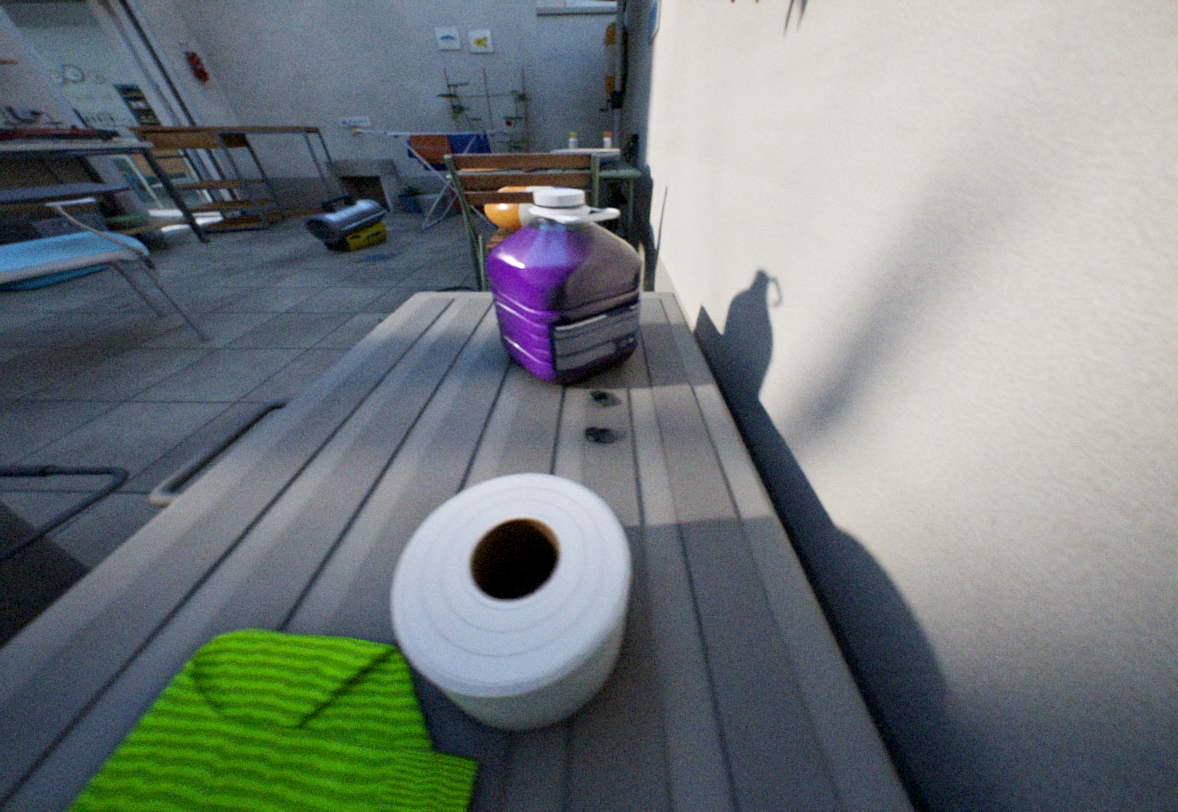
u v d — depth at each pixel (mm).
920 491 237
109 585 258
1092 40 154
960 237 211
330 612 242
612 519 209
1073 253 161
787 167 407
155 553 278
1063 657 164
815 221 354
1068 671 162
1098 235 153
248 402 1143
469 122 3602
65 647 225
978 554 201
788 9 404
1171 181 133
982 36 199
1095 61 153
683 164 917
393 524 294
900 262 253
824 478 339
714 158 667
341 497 316
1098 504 153
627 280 406
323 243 2862
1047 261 170
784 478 413
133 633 231
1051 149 168
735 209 563
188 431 1032
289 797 165
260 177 4014
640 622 233
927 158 232
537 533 217
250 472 341
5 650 226
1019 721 181
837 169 321
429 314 641
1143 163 140
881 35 270
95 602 249
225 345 1460
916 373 240
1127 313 144
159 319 1679
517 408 421
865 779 177
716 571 260
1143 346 140
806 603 244
